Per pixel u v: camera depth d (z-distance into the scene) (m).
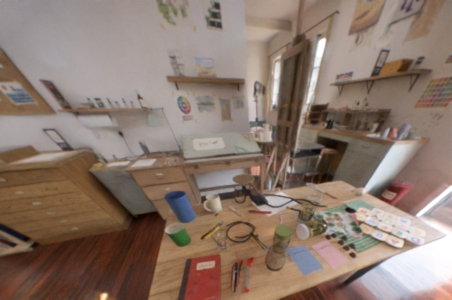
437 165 1.700
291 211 0.804
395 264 1.408
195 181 2.175
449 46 1.421
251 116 5.426
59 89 1.286
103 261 1.460
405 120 1.863
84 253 1.542
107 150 1.692
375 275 1.319
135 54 1.281
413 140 1.612
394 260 1.444
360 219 0.709
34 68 1.175
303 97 1.335
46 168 1.192
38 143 1.478
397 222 0.687
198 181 2.323
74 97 1.343
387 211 0.797
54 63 1.187
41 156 1.291
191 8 1.206
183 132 1.799
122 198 1.775
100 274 1.347
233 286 0.456
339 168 2.307
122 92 1.414
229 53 1.452
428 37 1.526
